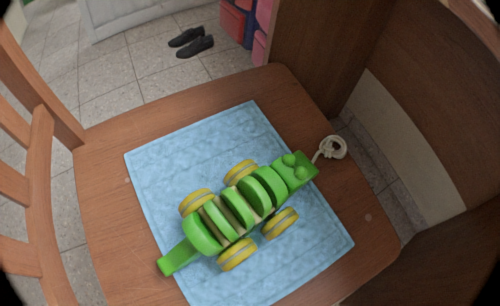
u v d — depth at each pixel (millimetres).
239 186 266
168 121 384
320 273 287
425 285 362
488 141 395
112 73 1025
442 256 417
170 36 1181
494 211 341
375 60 684
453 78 451
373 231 320
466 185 495
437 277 349
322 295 272
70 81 989
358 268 291
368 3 475
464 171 495
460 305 200
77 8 1381
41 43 1159
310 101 430
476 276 226
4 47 147
